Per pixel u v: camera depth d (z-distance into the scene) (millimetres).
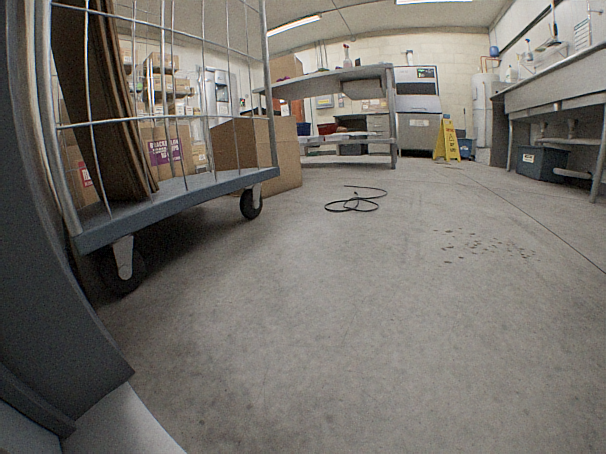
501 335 167
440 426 105
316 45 3365
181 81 2349
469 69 2348
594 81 339
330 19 2484
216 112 3417
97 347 130
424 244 416
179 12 1686
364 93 1783
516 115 1203
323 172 1617
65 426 70
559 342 119
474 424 95
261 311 283
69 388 92
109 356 140
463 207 618
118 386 140
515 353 138
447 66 2520
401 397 143
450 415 111
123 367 152
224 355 209
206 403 148
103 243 231
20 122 74
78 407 93
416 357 181
